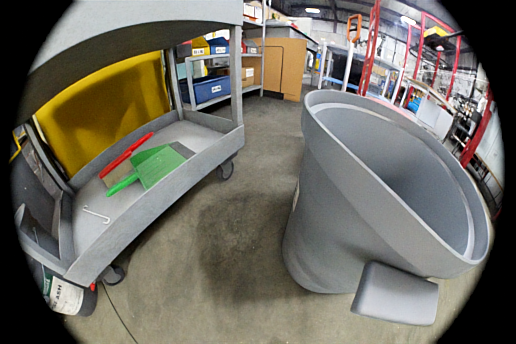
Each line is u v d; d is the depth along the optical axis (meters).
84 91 0.261
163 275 0.330
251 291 0.329
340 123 0.307
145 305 0.236
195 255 0.400
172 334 0.190
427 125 1.255
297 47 1.155
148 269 0.331
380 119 0.276
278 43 1.224
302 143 0.884
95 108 0.347
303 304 0.292
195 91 0.952
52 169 0.170
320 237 0.163
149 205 0.291
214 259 0.397
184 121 0.704
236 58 0.337
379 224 0.070
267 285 0.343
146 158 0.462
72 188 0.283
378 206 0.069
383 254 0.081
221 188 0.614
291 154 0.797
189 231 0.461
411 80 1.258
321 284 0.216
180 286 0.315
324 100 0.261
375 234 0.085
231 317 0.265
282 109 1.320
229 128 0.558
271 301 0.306
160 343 0.152
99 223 0.251
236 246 0.435
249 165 0.724
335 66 2.648
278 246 0.438
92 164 0.366
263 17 0.973
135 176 0.339
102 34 0.067
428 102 1.231
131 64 0.404
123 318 0.166
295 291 0.325
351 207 0.105
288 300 0.306
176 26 0.189
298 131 0.999
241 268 0.382
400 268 0.068
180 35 0.280
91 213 0.265
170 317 0.232
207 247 0.425
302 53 1.170
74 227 0.205
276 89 1.584
